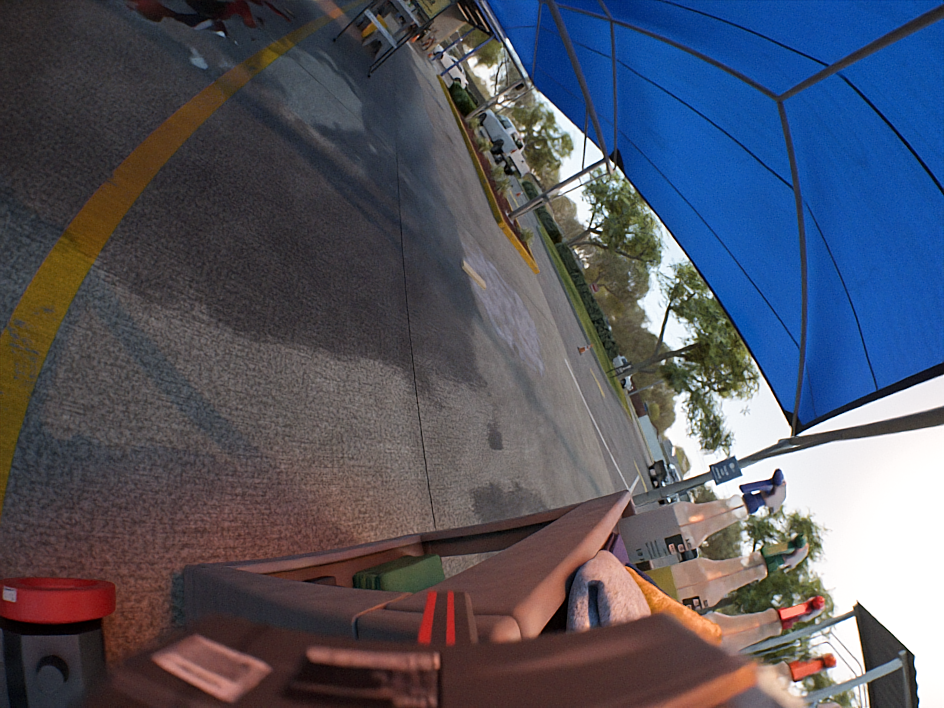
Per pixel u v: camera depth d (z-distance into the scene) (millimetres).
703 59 2380
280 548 649
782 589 11719
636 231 18169
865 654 1680
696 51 2416
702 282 18028
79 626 181
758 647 2684
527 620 119
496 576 189
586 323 13895
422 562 631
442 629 62
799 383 2866
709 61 2317
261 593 204
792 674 226
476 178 6106
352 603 167
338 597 184
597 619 151
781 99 1752
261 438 743
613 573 167
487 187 6255
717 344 15476
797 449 2366
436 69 13215
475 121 9279
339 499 872
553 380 4118
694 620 181
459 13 14468
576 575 169
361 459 1018
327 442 930
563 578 167
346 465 954
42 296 341
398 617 133
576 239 23506
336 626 145
